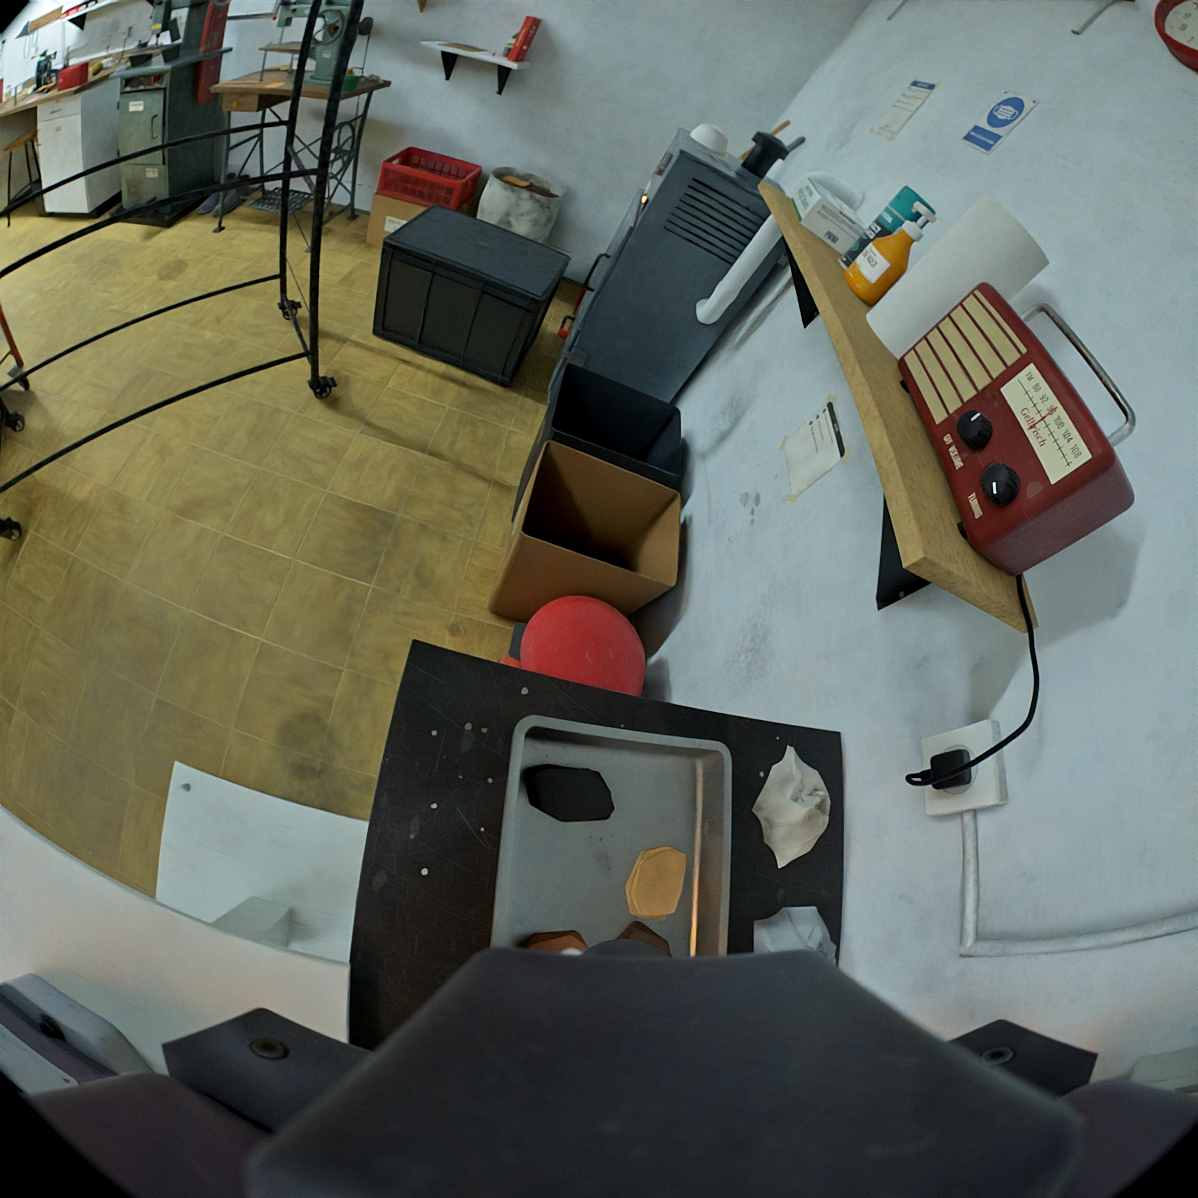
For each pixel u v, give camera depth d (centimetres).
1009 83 39.3
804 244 57.5
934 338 38.9
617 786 40.4
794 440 87.8
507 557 104.8
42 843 12.8
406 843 31.0
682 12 109.0
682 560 118.5
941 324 38.2
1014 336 29.6
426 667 38.4
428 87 137.6
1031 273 34.6
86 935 11.7
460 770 35.7
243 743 86.2
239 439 116.5
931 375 38.7
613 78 138.3
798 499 82.1
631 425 140.9
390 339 158.0
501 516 147.5
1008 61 37.8
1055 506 25.7
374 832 30.2
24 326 75.5
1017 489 27.9
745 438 106.7
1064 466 24.4
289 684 98.1
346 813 91.1
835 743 54.3
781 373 99.2
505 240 149.5
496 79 137.8
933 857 37.9
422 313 148.4
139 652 79.8
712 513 111.3
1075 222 33.8
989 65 42.7
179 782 72.4
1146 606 25.5
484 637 127.7
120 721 70.2
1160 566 24.7
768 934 37.2
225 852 71.1
